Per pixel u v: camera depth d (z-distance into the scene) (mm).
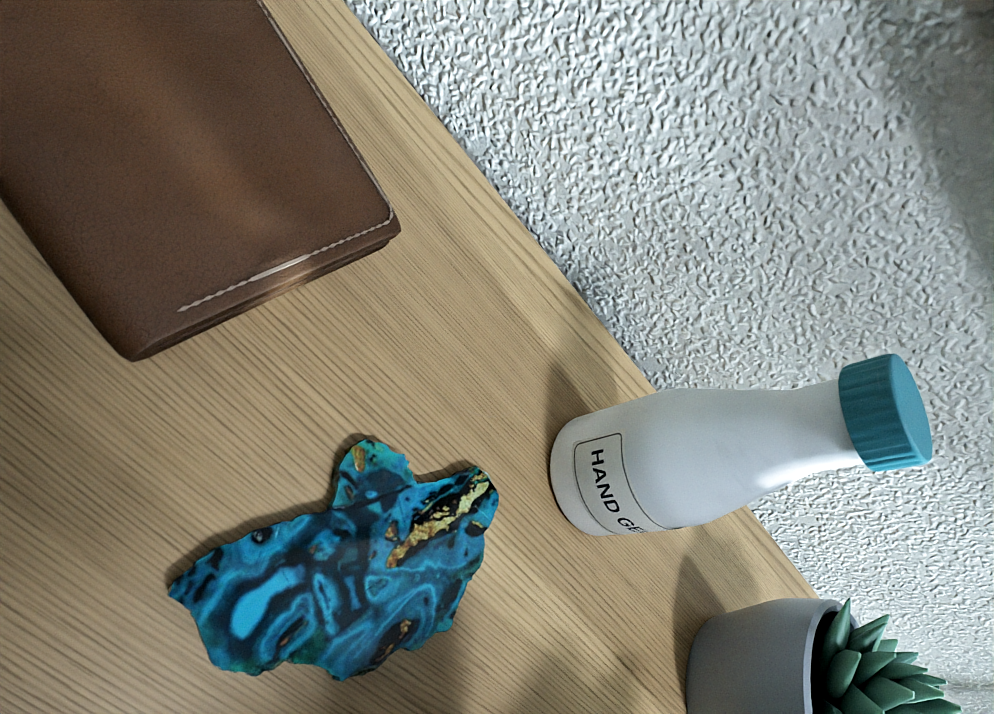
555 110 232
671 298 273
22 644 106
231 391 149
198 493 136
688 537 279
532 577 203
